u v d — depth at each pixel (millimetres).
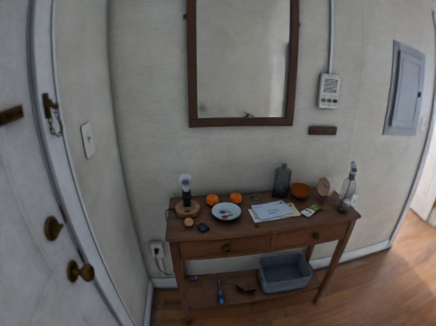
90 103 700
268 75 953
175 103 971
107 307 678
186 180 926
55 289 405
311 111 1058
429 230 1746
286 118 1033
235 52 897
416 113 1110
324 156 1173
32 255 355
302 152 1146
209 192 1175
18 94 331
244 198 1132
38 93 383
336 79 974
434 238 1609
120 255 921
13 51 288
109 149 895
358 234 1505
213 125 1007
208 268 1419
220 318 1229
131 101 941
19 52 309
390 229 1572
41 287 360
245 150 1103
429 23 867
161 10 798
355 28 896
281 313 1240
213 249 920
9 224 298
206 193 1176
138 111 963
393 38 923
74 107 587
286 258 1383
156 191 1137
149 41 847
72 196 537
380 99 1071
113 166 938
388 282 1306
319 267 1568
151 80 916
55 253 442
